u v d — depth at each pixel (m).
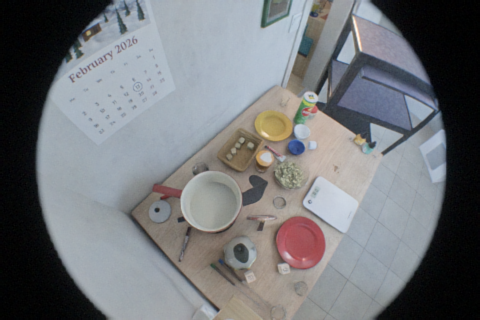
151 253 0.592
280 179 0.776
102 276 0.283
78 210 0.395
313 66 1.918
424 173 1.731
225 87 0.733
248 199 0.763
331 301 1.201
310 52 1.921
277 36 0.781
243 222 0.723
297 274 0.645
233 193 0.655
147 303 0.329
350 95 1.210
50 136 0.315
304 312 1.167
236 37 0.588
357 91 1.236
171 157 0.745
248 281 0.587
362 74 0.873
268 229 0.715
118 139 0.480
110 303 0.238
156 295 0.386
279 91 1.065
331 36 1.564
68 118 0.328
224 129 0.921
